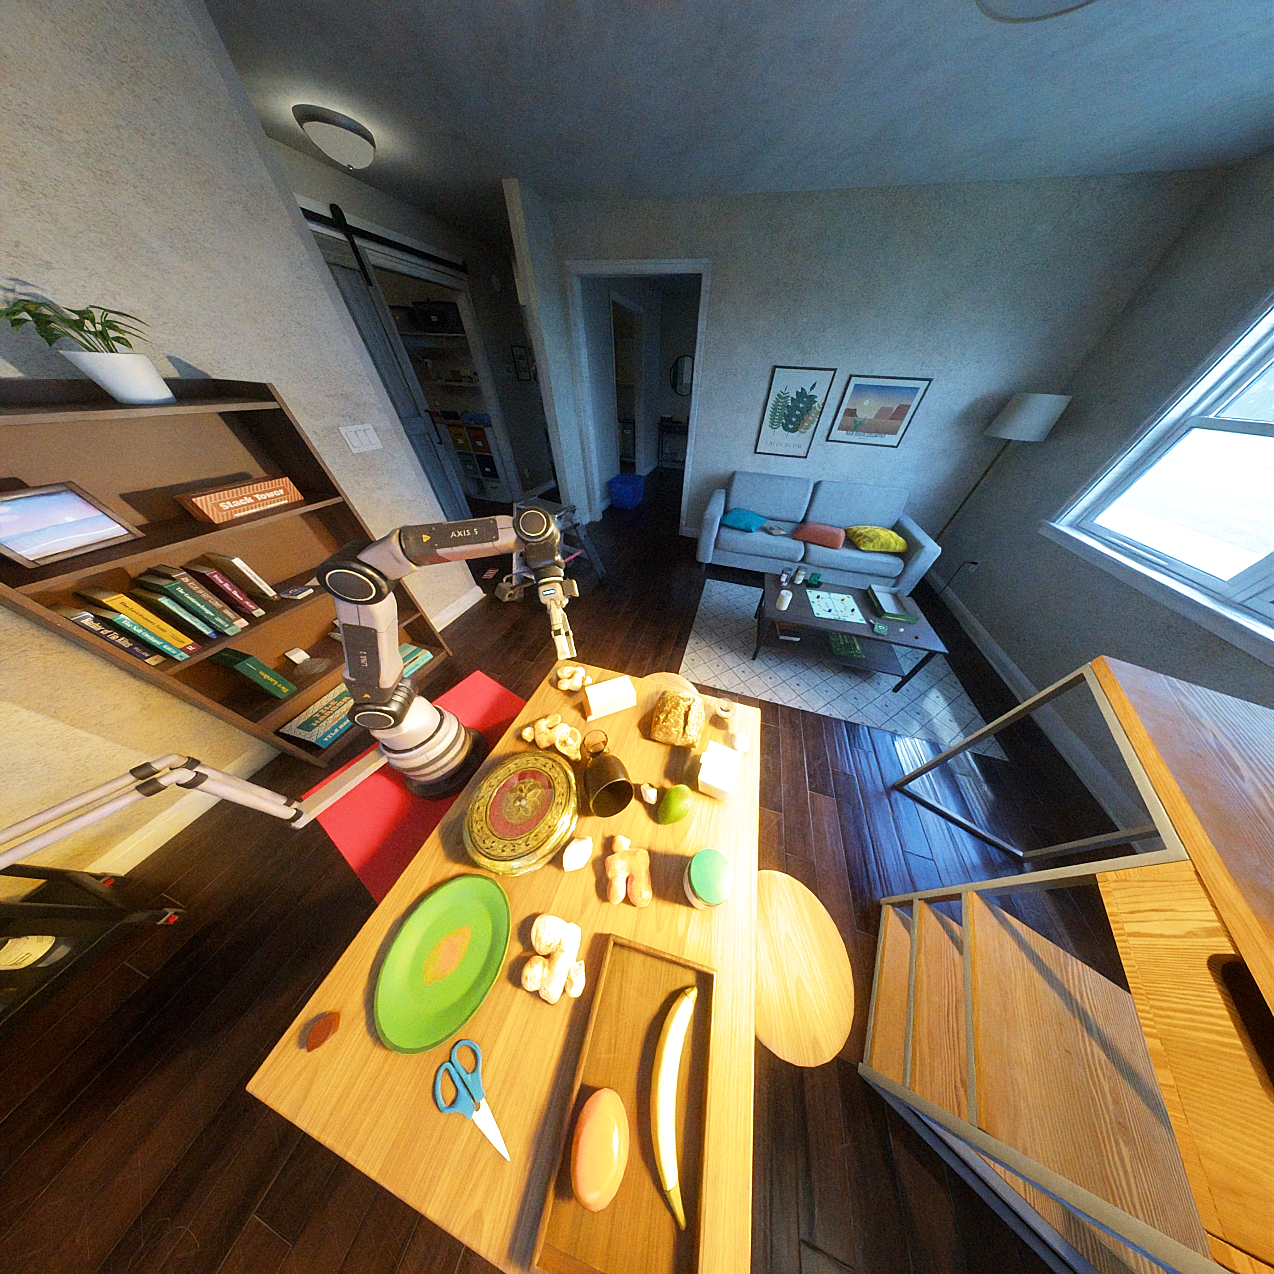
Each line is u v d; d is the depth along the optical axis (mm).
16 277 762
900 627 1720
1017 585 2085
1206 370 1405
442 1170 363
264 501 1111
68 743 953
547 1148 376
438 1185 357
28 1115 751
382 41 1110
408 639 1937
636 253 2214
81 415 740
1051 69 1078
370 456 1554
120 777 421
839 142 1462
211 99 954
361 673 541
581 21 1010
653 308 4318
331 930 1013
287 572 1334
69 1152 719
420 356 3579
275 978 931
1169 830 523
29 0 717
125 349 909
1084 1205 415
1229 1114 356
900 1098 708
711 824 654
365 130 1536
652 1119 379
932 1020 769
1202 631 1258
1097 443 1791
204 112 948
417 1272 640
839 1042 619
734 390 2573
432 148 1663
